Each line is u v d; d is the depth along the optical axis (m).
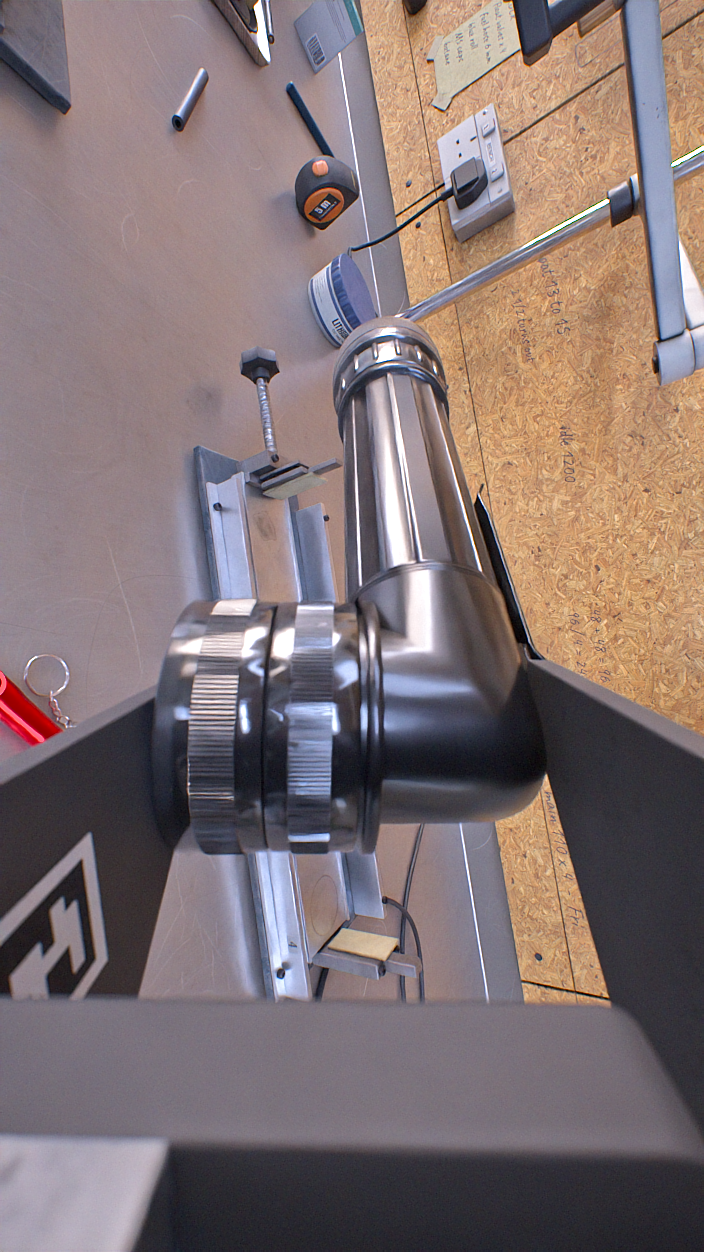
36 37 0.300
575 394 0.649
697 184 0.581
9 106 0.291
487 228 0.714
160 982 0.279
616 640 0.620
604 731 0.065
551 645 0.660
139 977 0.070
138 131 0.385
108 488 0.305
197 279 0.417
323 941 0.380
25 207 0.289
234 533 0.364
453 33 0.743
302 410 0.537
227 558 0.368
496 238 0.706
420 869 0.595
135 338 0.345
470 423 0.723
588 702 0.070
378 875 0.428
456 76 0.740
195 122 0.454
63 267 0.304
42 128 0.308
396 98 0.795
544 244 0.616
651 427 0.603
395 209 0.794
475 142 0.684
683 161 0.538
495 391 0.704
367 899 0.432
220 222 0.462
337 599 0.448
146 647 0.309
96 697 0.275
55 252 0.301
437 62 0.757
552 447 0.663
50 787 0.052
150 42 0.417
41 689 0.250
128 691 0.293
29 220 0.290
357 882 0.437
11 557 0.249
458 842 0.721
